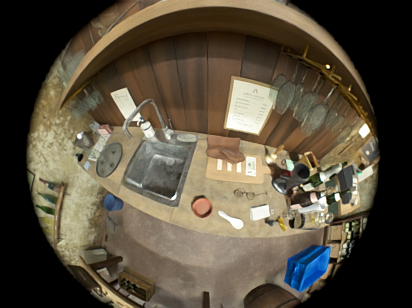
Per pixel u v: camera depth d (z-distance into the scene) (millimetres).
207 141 671
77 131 589
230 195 492
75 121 527
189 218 439
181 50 268
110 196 1144
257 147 639
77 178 633
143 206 462
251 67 280
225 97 442
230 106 471
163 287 583
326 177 278
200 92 446
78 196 615
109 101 543
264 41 167
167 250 950
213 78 370
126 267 674
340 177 395
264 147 638
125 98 516
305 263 373
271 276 587
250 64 271
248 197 480
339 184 396
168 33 159
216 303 419
